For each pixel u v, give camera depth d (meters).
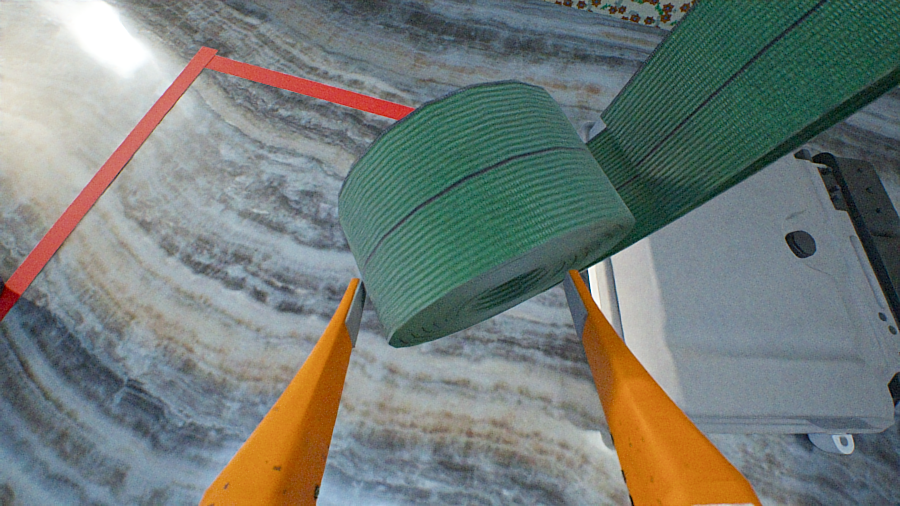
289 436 0.095
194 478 0.298
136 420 0.314
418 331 0.153
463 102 0.124
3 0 0.522
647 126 0.162
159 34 0.495
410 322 0.127
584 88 0.464
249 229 0.384
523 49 0.490
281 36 0.495
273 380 0.328
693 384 0.234
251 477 0.086
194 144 0.425
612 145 0.193
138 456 0.303
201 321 0.347
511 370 0.333
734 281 0.268
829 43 0.110
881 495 0.297
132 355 0.334
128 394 0.321
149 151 0.421
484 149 0.118
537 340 0.344
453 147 0.119
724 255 0.276
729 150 0.137
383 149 0.127
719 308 0.258
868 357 0.274
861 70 0.106
